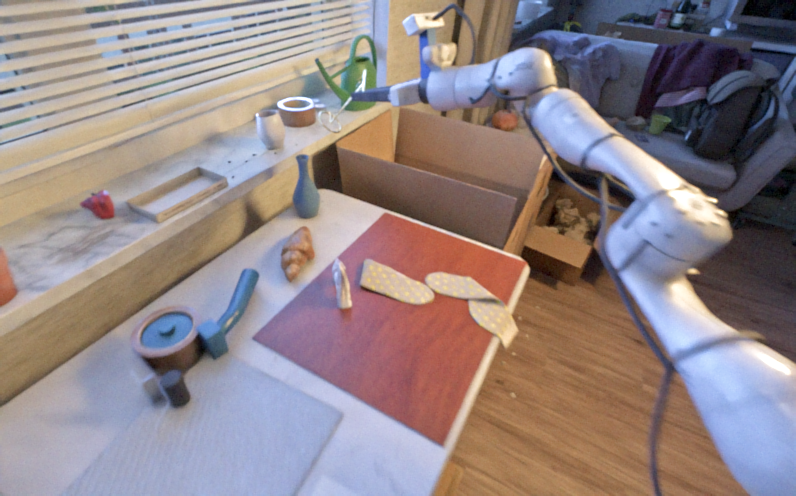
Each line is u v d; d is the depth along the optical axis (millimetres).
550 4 3210
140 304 803
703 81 2152
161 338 612
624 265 472
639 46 2408
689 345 397
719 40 2657
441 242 909
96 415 567
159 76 752
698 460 1266
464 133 1240
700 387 376
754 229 2314
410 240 910
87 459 521
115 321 767
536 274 1925
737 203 2055
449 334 704
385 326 711
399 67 1401
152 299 824
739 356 363
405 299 760
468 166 1278
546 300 1791
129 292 772
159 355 584
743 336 375
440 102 709
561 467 1231
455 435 567
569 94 567
